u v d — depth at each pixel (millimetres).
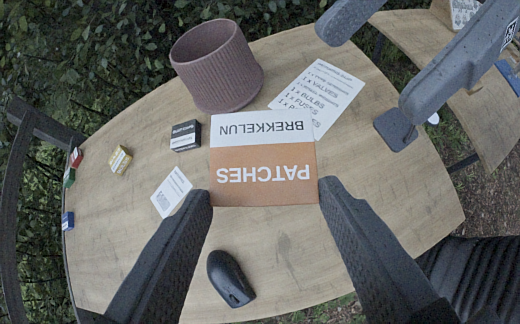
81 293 363
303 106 410
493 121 261
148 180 440
